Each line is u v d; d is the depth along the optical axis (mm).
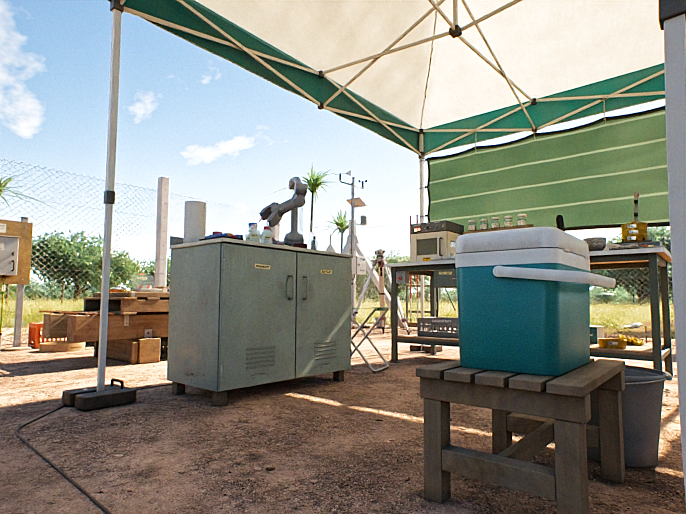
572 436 895
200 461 1342
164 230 6097
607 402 1233
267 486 1165
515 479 961
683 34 725
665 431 1698
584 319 1188
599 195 3431
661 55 3219
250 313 2168
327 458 1377
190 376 2175
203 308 2135
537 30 3260
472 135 4203
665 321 3000
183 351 2228
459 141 4279
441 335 3502
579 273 954
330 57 3314
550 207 3654
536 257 1012
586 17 3104
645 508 1064
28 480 1207
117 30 2209
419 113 4298
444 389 1080
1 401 2142
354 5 3026
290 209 2649
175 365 2270
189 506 1049
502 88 3807
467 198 4130
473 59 3632
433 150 4425
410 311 7949
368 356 3980
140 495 1108
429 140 4495
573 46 3309
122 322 3336
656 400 1327
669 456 1426
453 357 3932
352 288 8389
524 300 1027
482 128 4140
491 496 1112
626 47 3229
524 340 1024
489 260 1083
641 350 2617
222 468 1287
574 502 887
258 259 2218
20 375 2872
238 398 2219
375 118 3895
